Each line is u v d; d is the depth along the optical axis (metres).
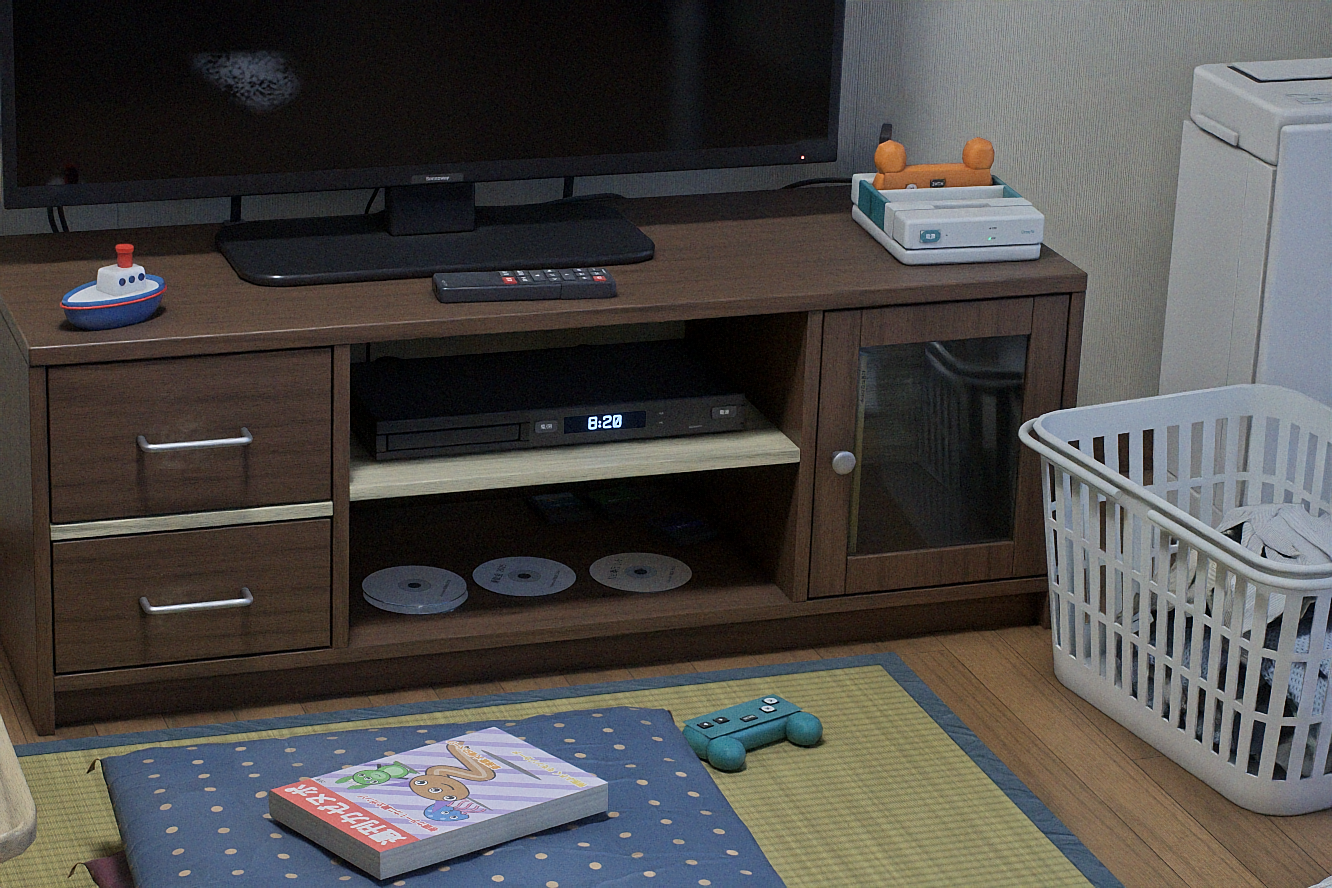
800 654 3.965
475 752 3.276
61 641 3.655
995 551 3.999
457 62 3.832
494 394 3.852
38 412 3.559
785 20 3.944
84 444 3.588
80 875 3.380
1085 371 4.504
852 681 3.888
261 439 3.651
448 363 3.946
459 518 4.140
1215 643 3.598
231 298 3.706
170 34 3.714
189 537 3.663
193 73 3.737
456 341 4.197
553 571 3.991
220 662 3.723
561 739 3.391
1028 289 3.890
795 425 3.877
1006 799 3.617
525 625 3.842
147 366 3.582
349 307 3.692
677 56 3.916
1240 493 4.160
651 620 3.880
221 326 3.616
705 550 4.073
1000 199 3.981
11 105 3.684
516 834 3.150
